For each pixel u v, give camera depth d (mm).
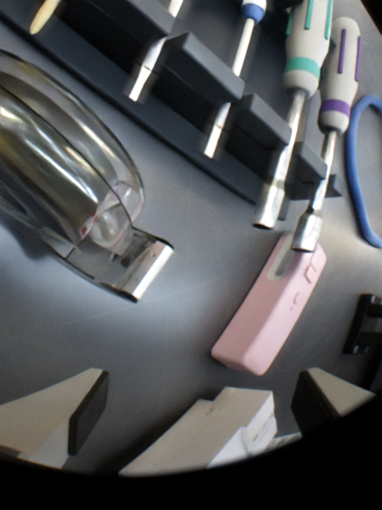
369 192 323
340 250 270
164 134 191
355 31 250
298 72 205
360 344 246
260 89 243
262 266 212
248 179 215
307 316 226
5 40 165
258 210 169
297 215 244
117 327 150
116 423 127
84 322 143
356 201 292
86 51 179
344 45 242
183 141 196
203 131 203
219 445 107
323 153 211
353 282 275
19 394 113
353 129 307
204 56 162
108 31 168
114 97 181
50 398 61
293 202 245
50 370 126
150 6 153
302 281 191
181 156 200
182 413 147
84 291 149
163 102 196
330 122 218
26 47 170
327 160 207
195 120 197
